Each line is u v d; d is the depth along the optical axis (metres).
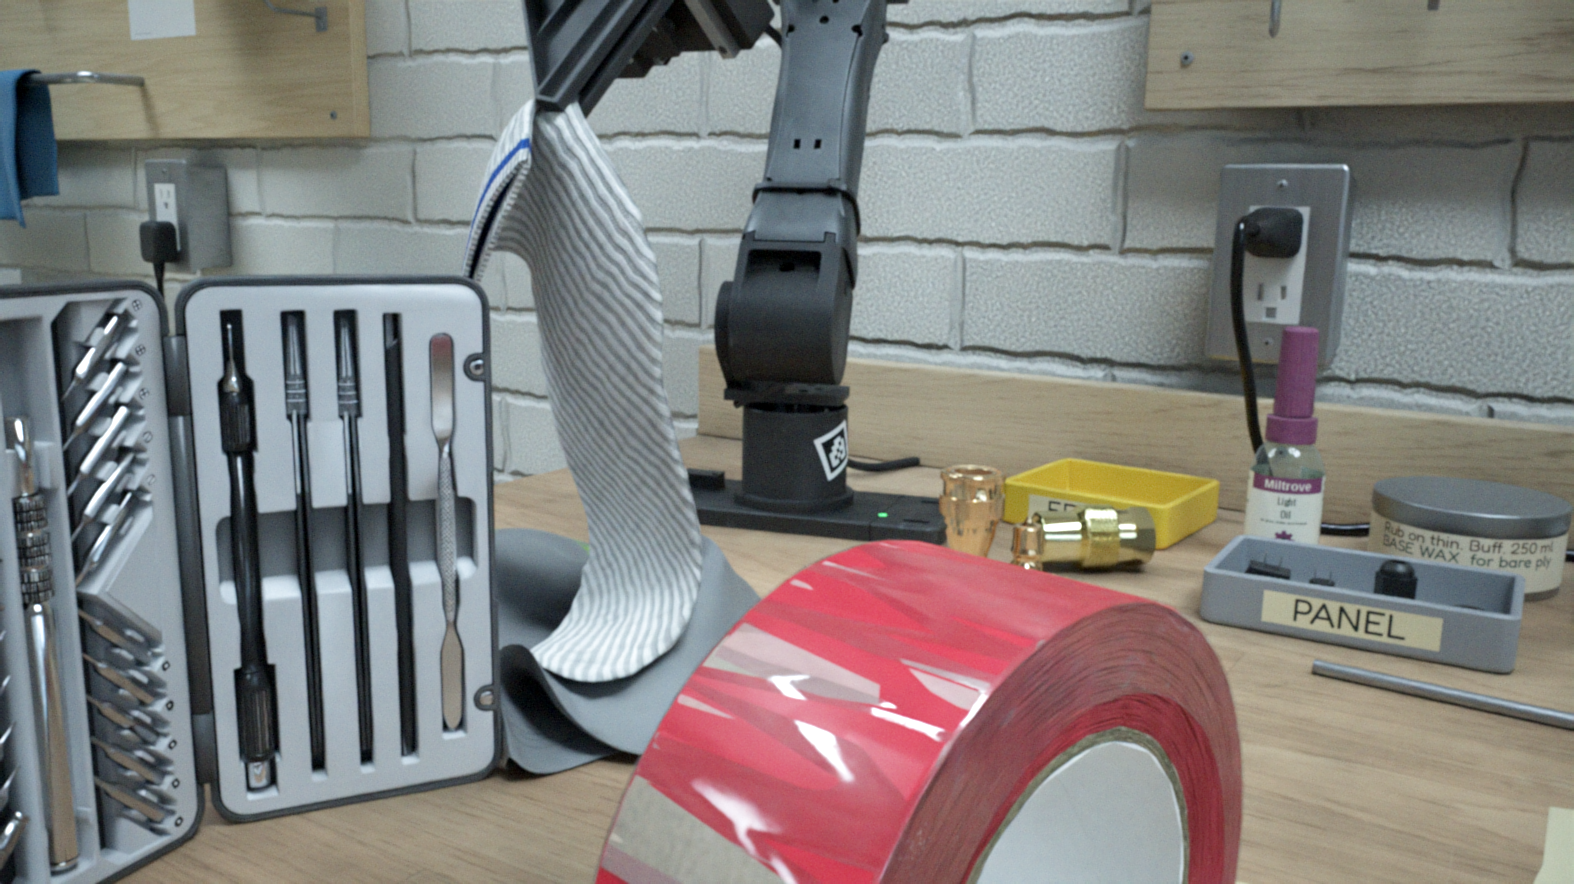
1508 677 0.517
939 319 0.927
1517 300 0.729
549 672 0.468
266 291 0.355
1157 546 0.693
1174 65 0.778
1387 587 0.574
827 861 0.169
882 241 0.942
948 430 0.883
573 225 0.446
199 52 1.307
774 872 0.173
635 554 0.495
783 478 0.717
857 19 0.757
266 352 0.358
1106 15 0.828
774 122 0.746
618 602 0.499
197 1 1.296
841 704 0.184
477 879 0.351
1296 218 0.726
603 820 0.385
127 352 0.334
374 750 0.393
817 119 0.735
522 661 0.438
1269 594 0.559
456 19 1.135
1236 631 0.566
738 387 0.732
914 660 0.186
